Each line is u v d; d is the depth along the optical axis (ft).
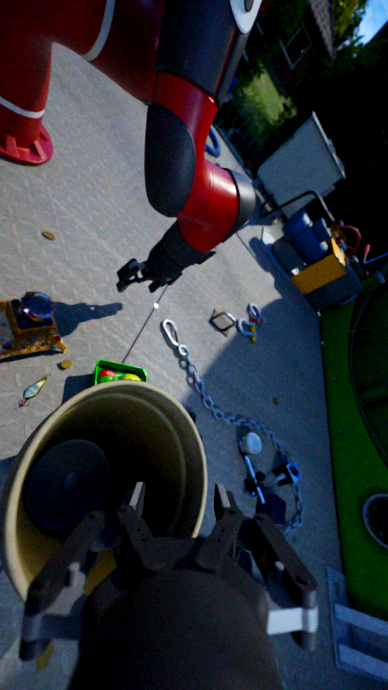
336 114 16.640
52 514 1.342
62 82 2.663
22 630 0.380
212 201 1.185
